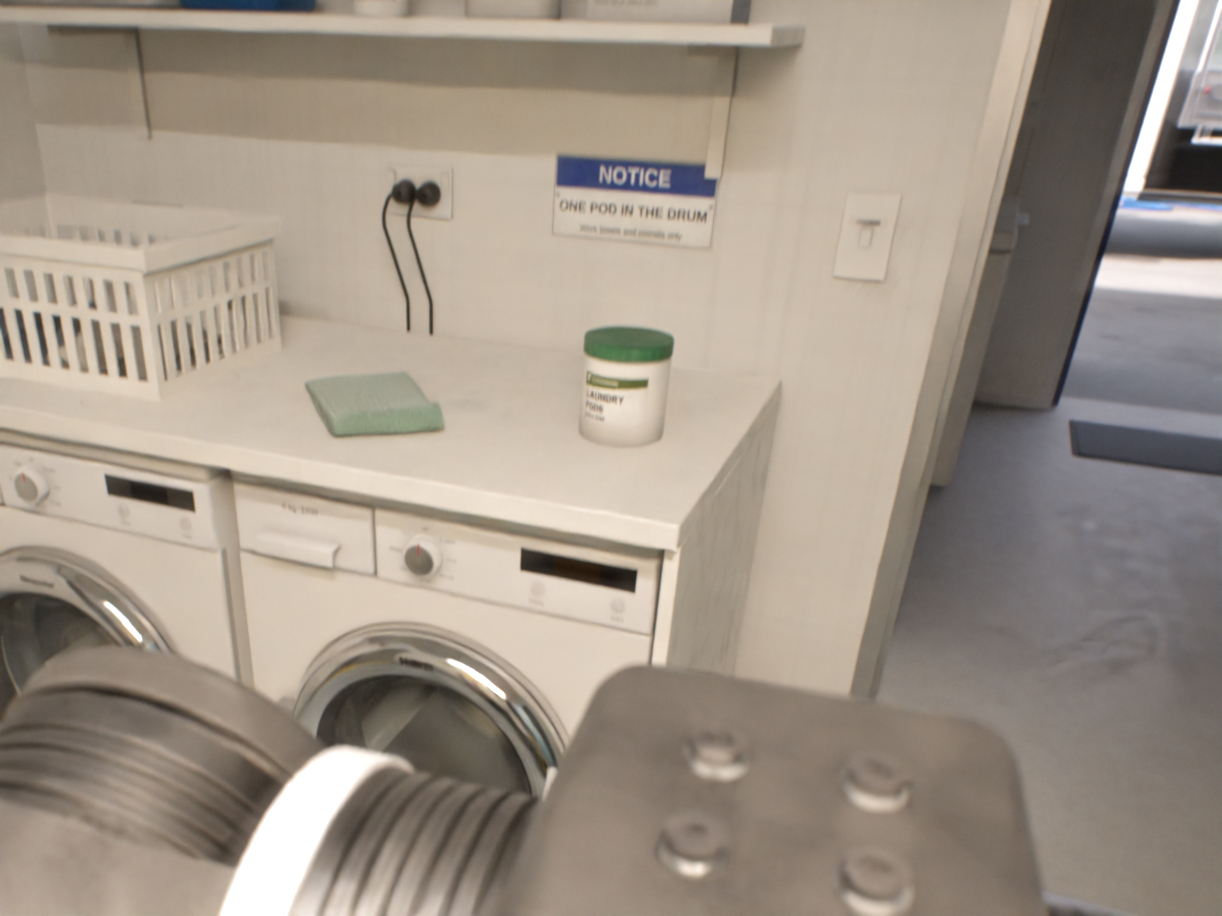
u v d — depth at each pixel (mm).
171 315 1495
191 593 1571
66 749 246
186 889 218
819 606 1861
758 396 1597
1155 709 2594
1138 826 2210
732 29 1296
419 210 1787
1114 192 4164
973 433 4340
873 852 183
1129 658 2803
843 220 1554
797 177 1558
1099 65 4005
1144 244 8312
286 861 216
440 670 1426
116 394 1539
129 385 1521
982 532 3487
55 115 1976
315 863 218
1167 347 5595
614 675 247
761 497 1758
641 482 1289
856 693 1909
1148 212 9802
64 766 240
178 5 1634
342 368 1677
